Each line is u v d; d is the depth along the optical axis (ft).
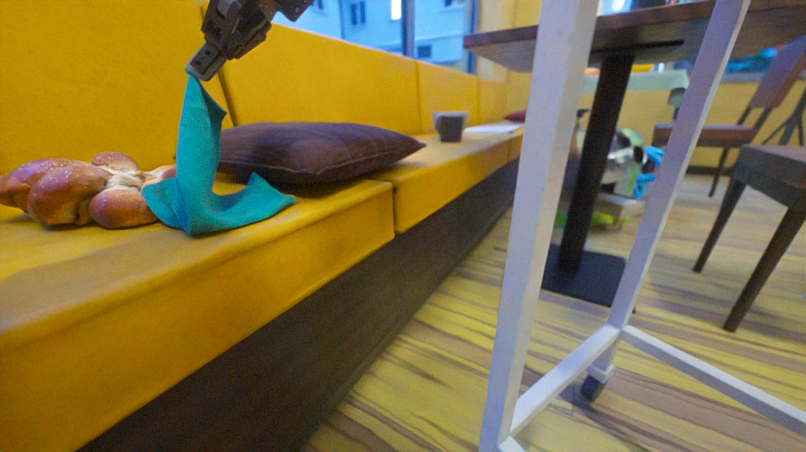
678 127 1.299
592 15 0.588
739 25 1.123
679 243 4.264
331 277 1.361
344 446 1.754
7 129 1.384
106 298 0.684
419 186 1.965
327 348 1.569
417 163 2.224
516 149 4.589
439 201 2.305
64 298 0.652
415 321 2.781
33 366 0.598
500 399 1.044
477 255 4.013
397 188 1.754
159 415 0.907
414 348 2.465
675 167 1.341
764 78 5.377
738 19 1.094
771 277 3.391
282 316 1.256
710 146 5.288
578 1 0.554
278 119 2.591
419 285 2.494
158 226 1.061
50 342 0.616
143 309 0.745
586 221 3.238
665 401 1.990
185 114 1.041
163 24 1.838
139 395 0.778
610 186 5.073
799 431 1.220
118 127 1.713
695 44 2.321
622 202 4.422
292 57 2.644
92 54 1.594
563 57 0.597
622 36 2.016
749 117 7.574
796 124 6.577
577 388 2.092
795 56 4.521
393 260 2.011
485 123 7.768
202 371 0.998
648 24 1.748
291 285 1.154
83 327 0.656
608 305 2.921
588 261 3.729
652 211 1.454
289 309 1.282
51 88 1.483
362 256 1.546
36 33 1.428
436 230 2.583
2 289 0.690
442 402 2.007
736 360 2.300
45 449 0.640
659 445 1.733
